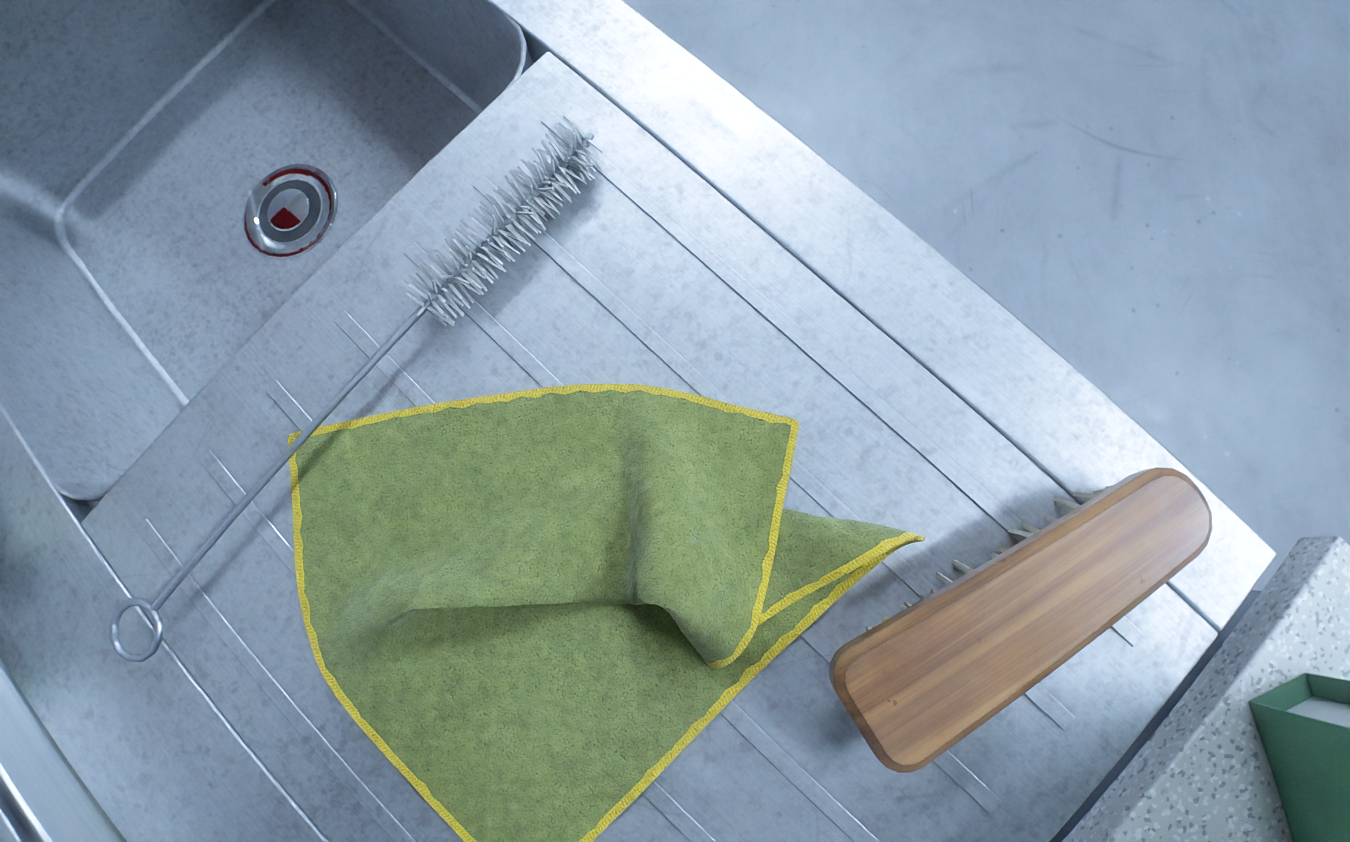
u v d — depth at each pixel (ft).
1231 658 1.094
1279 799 1.007
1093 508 0.975
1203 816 1.012
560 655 1.103
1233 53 4.328
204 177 2.025
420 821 1.077
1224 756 1.026
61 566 1.180
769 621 1.095
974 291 1.177
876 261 1.196
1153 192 4.186
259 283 1.952
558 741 1.081
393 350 1.214
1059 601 0.948
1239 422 3.917
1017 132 4.299
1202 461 3.893
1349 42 4.309
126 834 1.092
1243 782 1.016
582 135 1.197
